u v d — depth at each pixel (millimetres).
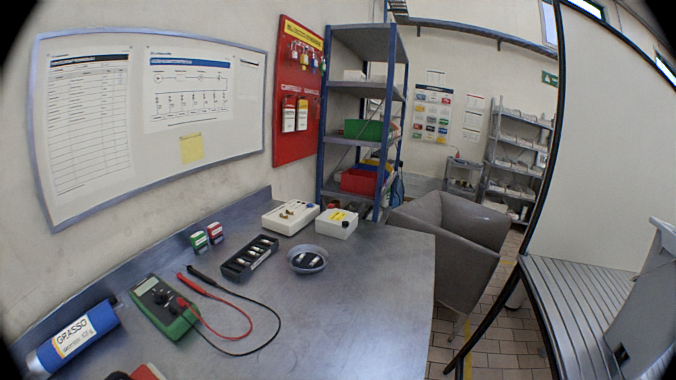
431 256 580
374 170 1537
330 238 643
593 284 403
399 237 670
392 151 3247
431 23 2168
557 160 487
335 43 1106
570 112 412
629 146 303
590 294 366
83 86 170
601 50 246
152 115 353
